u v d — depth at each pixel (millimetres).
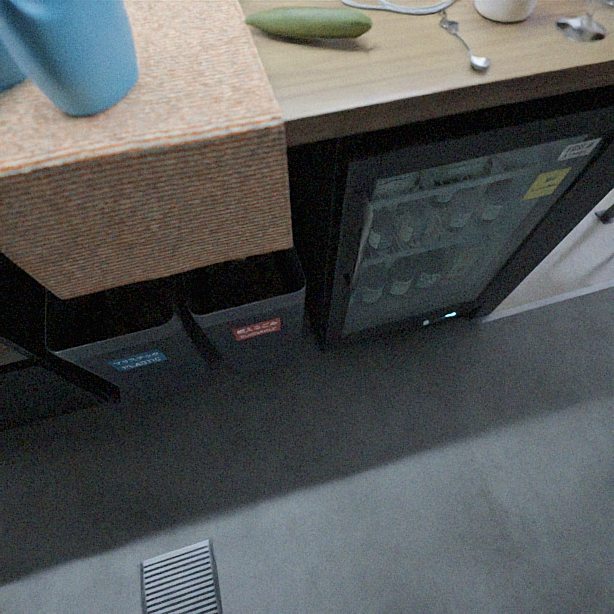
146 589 1013
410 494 1122
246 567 1038
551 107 595
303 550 1056
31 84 479
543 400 1252
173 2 571
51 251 527
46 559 1044
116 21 415
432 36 539
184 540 1066
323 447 1181
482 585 1021
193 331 1052
